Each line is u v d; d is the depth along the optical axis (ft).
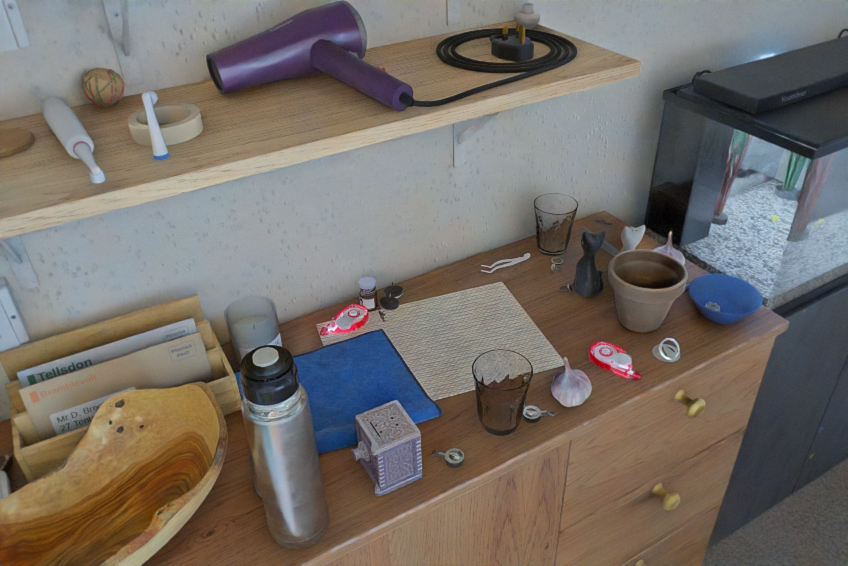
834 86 3.993
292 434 2.322
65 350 3.119
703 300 3.802
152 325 3.267
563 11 3.785
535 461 3.105
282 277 3.695
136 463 2.873
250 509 2.791
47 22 2.616
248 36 3.010
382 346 3.556
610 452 3.416
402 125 2.601
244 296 3.633
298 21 2.847
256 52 2.778
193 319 3.205
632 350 3.509
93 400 2.984
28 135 2.492
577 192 4.533
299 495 2.482
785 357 4.379
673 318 3.708
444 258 4.220
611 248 4.245
